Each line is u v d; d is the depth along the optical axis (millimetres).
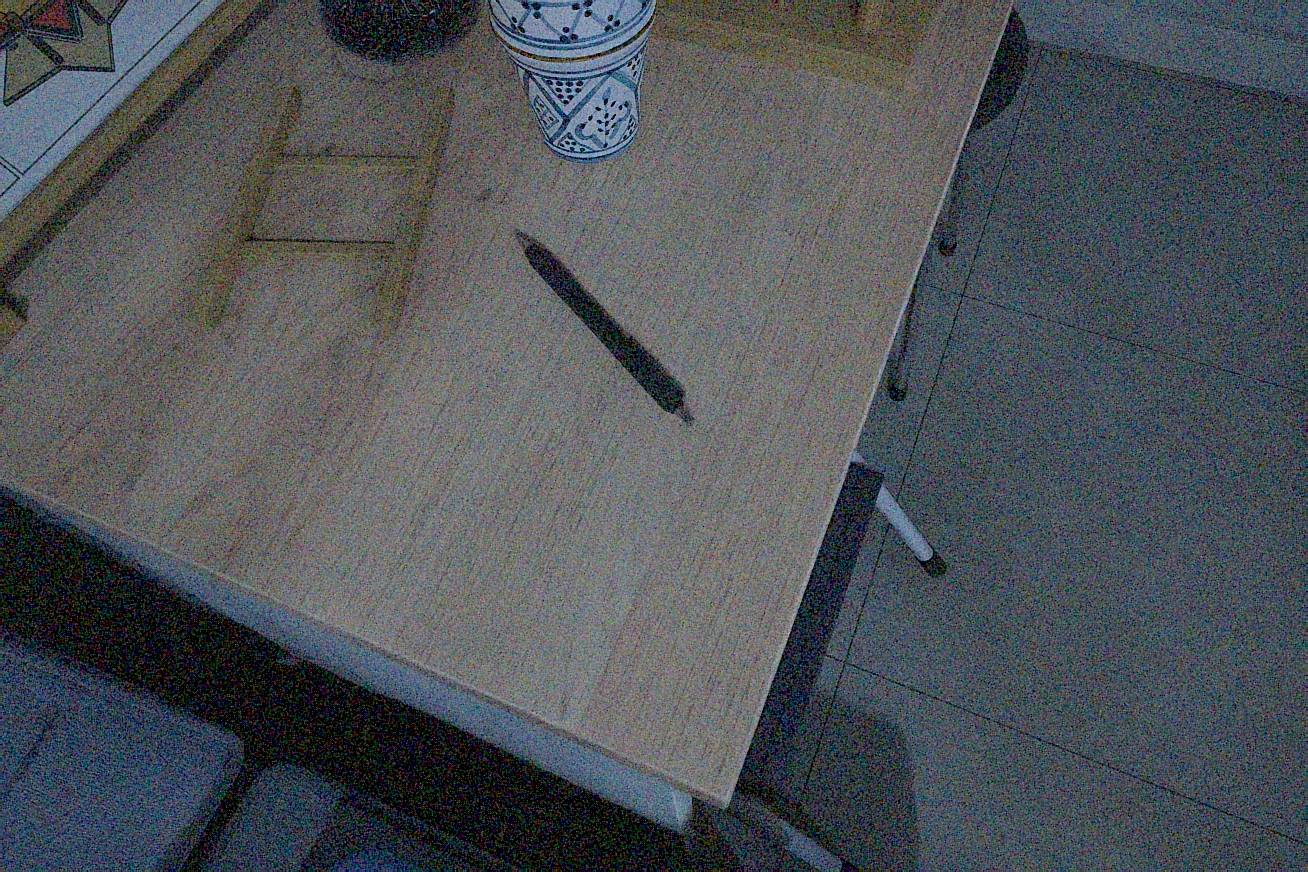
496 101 492
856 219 437
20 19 428
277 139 473
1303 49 1423
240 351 415
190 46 477
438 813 1001
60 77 442
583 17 375
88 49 451
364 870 514
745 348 402
